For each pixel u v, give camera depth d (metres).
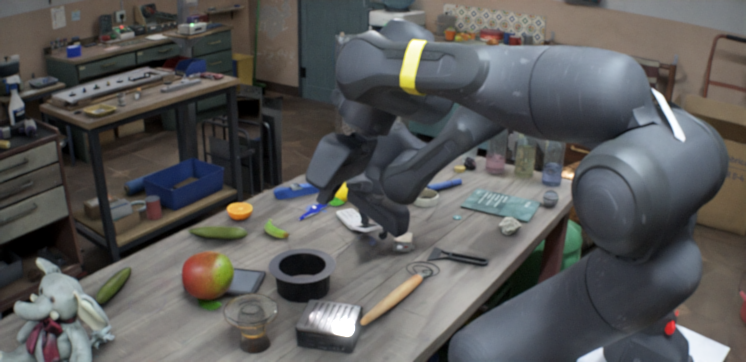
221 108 5.140
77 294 0.995
